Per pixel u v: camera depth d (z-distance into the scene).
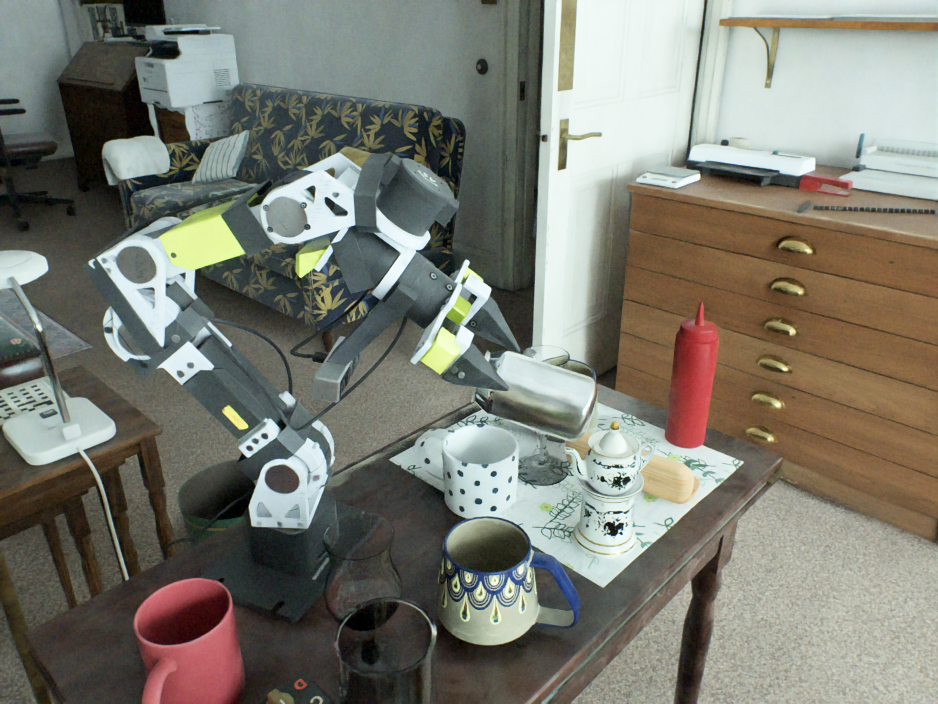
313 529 0.804
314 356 0.764
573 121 2.246
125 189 3.862
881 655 1.633
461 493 0.892
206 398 0.738
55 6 6.374
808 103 2.452
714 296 2.155
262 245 0.664
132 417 1.406
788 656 1.632
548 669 0.705
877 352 1.885
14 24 6.201
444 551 0.717
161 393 2.737
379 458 1.028
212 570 0.817
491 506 0.895
